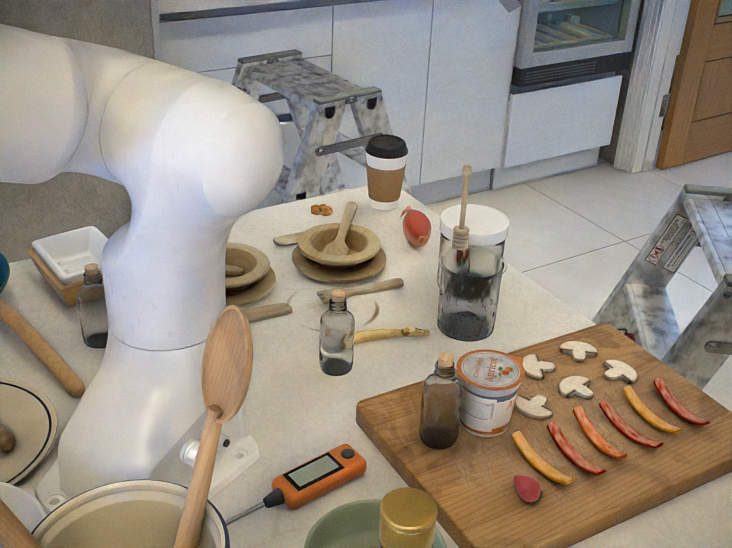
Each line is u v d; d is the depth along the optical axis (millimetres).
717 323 1597
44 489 831
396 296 1177
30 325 1024
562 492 841
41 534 598
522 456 882
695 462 886
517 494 836
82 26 2359
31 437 890
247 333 567
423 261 1262
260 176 694
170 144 676
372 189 1381
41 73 602
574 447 898
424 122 3304
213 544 618
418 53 3148
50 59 614
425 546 483
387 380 1016
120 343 817
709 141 4076
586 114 3726
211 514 618
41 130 605
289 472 851
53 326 1079
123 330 805
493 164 3590
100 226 2642
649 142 3886
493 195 3664
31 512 745
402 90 3182
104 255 789
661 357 1767
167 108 682
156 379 813
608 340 1069
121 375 821
